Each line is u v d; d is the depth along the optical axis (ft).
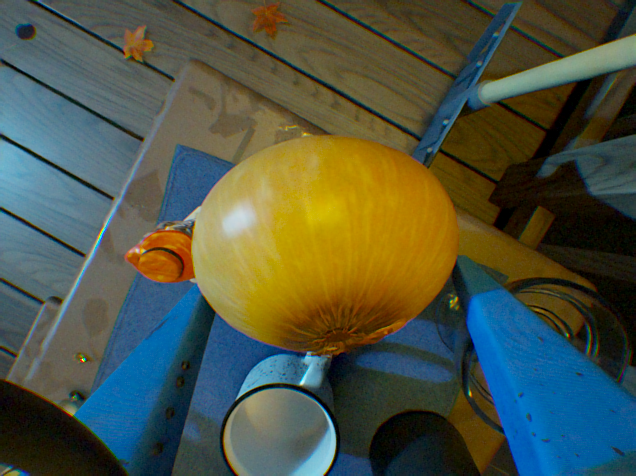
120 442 0.327
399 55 2.864
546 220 2.370
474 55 2.571
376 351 1.237
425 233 0.367
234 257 0.363
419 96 2.884
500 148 2.900
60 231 3.036
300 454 1.146
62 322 1.259
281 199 0.340
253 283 0.368
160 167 1.209
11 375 1.327
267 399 1.239
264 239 0.346
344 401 1.254
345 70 2.882
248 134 1.193
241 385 1.257
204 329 0.467
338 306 0.382
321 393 1.057
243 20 2.871
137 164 1.213
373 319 0.407
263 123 1.191
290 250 0.345
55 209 3.023
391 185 0.348
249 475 1.032
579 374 0.320
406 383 1.244
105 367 1.262
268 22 2.860
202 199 1.211
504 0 2.813
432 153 2.014
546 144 2.889
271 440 1.215
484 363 0.387
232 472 1.010
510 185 2.672
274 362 1.161
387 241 0.351
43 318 1.307
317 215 0.336
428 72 2.868
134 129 2.957
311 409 1.239
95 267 1.241
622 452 0.268
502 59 2.847
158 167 1.210
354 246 0.345
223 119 1.193
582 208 2.012
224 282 0.384
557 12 2.810
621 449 0.269
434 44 2.851
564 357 0.335
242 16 2.869
